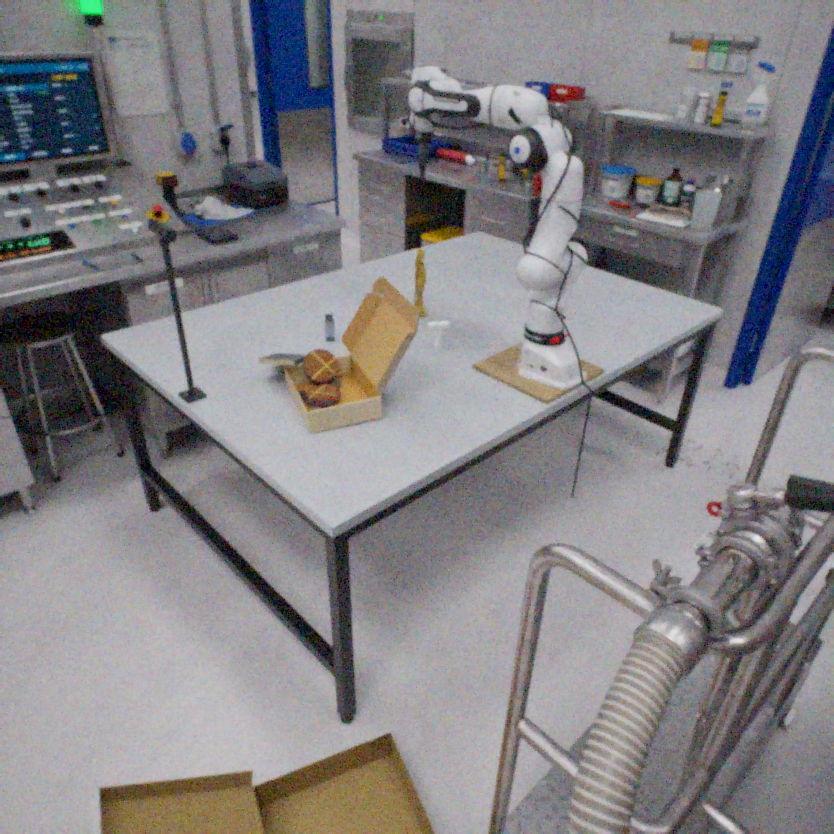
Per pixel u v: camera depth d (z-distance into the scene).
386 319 1.915
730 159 3.213
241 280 2.808
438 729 1.897
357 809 1.704
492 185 3.641
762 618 0.839
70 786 1.734
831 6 2.725
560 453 3.071
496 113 1.835
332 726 1.896
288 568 2.411
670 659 0.704
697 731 1.254
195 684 1.998
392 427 1.827
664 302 2.647
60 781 1.744
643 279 3.773
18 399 2.981
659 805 1.537
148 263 2.470
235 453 1.742
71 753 1.808
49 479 2.806
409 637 2.166
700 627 0.733
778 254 3.233
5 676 2.003
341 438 1.775
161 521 2.605
